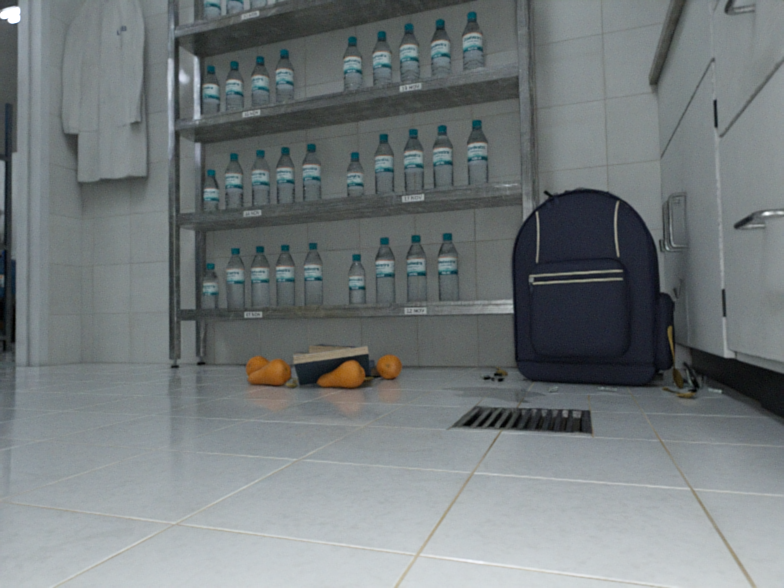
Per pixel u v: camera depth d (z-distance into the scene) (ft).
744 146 2.661
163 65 7.370
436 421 2.826
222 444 2.395
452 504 1.578
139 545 1.325
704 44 3.390
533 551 1.248
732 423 2.628
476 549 1.265
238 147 6.935
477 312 5.299
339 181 6.456
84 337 7.681
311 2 6.006
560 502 1.570
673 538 1.305
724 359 3.957
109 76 7.331
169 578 1.152
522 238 4.474
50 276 7.273
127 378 5.338
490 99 5.804
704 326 3.648
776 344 2.316
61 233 7.447
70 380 5.255
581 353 4.060
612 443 2.270
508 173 5.807
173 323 6.472
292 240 6.638
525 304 4.435
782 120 2.166
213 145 7.062
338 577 1.141
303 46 6.671
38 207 7.155
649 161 5.361
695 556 1.206
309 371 4.331
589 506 1.532
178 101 6.640
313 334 6.505
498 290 5.804
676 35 4.277
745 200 2.674
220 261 6.971
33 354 7.103
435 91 5.570
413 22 6.212
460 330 5.924
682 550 1.238
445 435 2.489
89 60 7.463
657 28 5.373
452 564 1.191
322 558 1.233
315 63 6.609
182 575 1.164
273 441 2.434
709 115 3.324
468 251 5.922
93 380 5.213
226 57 7.038
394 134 6.246
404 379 4.776
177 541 1.345
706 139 3.420
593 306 3.989
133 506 1.609
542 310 4.203
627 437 2.376
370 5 6.010
